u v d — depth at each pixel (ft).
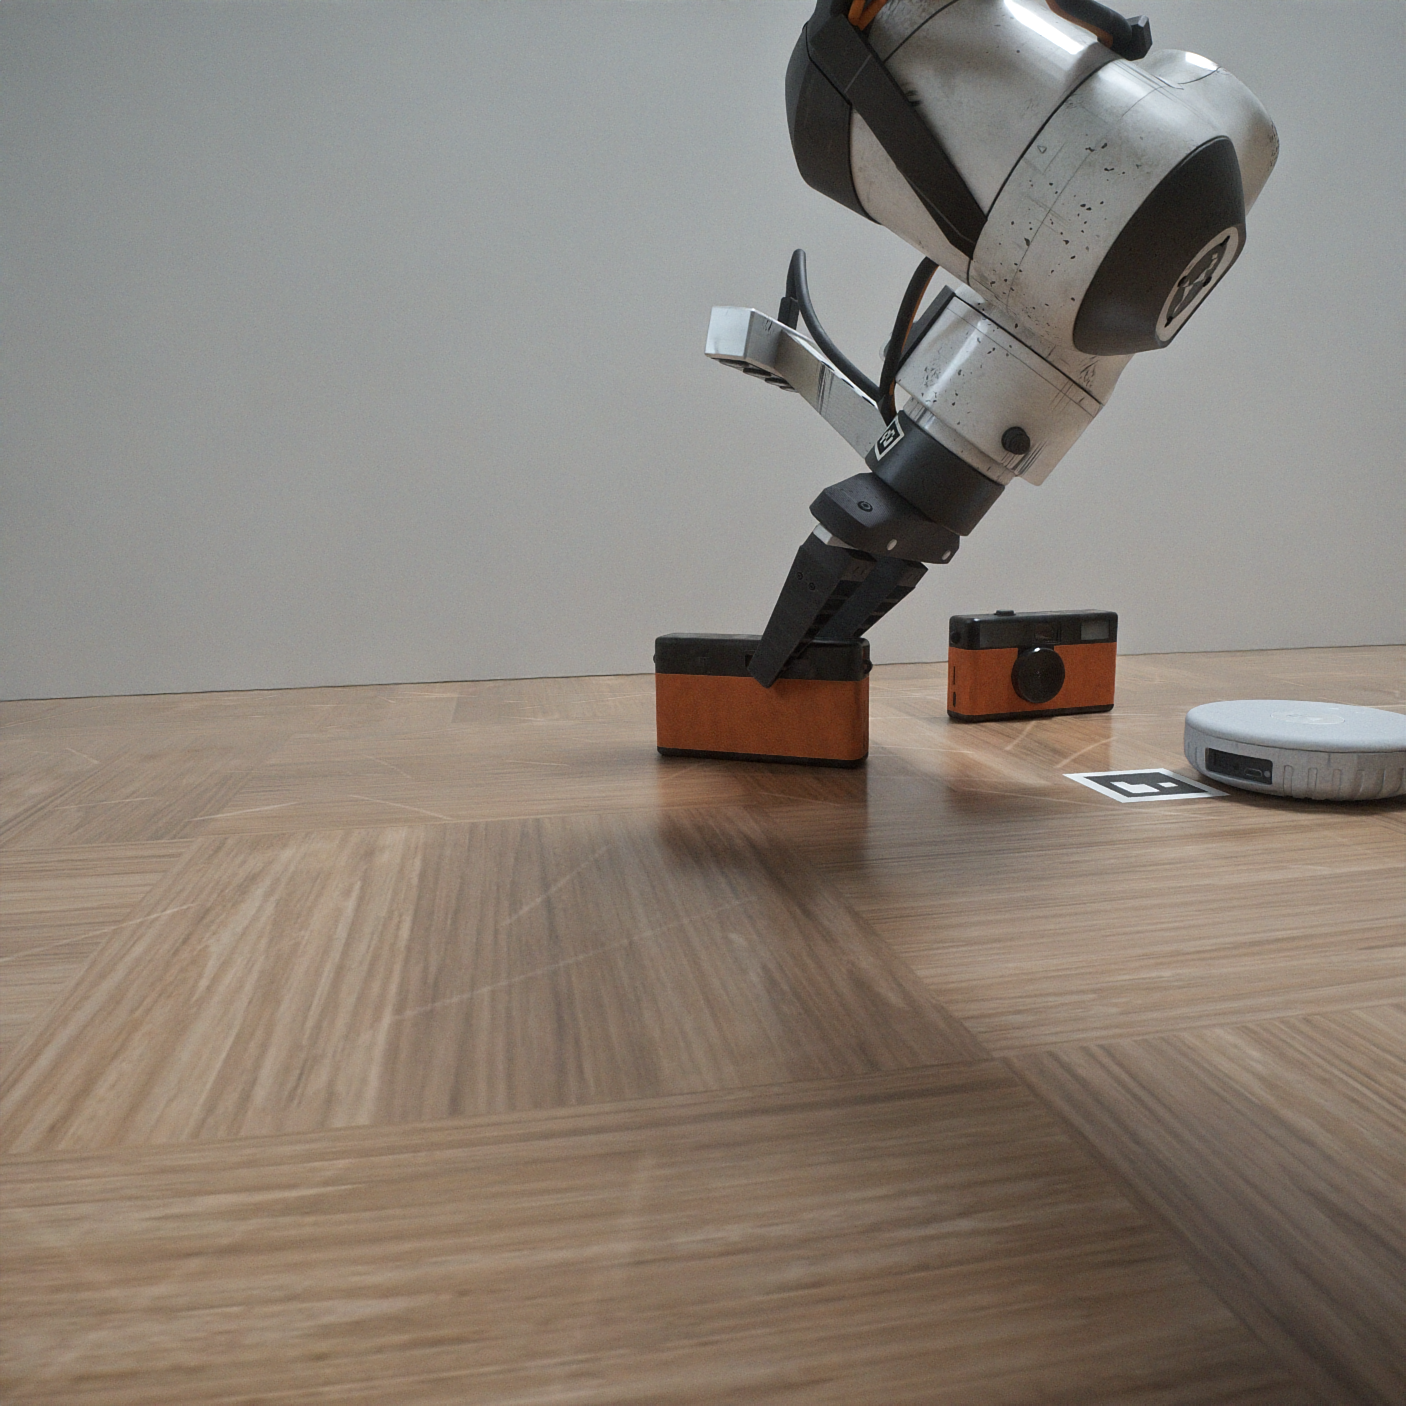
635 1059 0.863
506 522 2.848
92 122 2.505
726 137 2.779
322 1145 0.744
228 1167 0.716
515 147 2.692
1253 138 1.388
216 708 2.536
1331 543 3.306
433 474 2.793
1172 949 1.058
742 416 2.912
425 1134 0.758
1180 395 3.130
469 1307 0.586
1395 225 3.166
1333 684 2.649
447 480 2.802
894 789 1.700
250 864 1.368
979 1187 0.687
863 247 2.892
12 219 2.510
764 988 0.991
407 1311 0.582
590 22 2.671
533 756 1.974
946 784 1.726
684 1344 0.557
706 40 2.728
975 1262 0.616
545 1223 0.659
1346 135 3.088
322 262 2.657
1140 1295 0.584
